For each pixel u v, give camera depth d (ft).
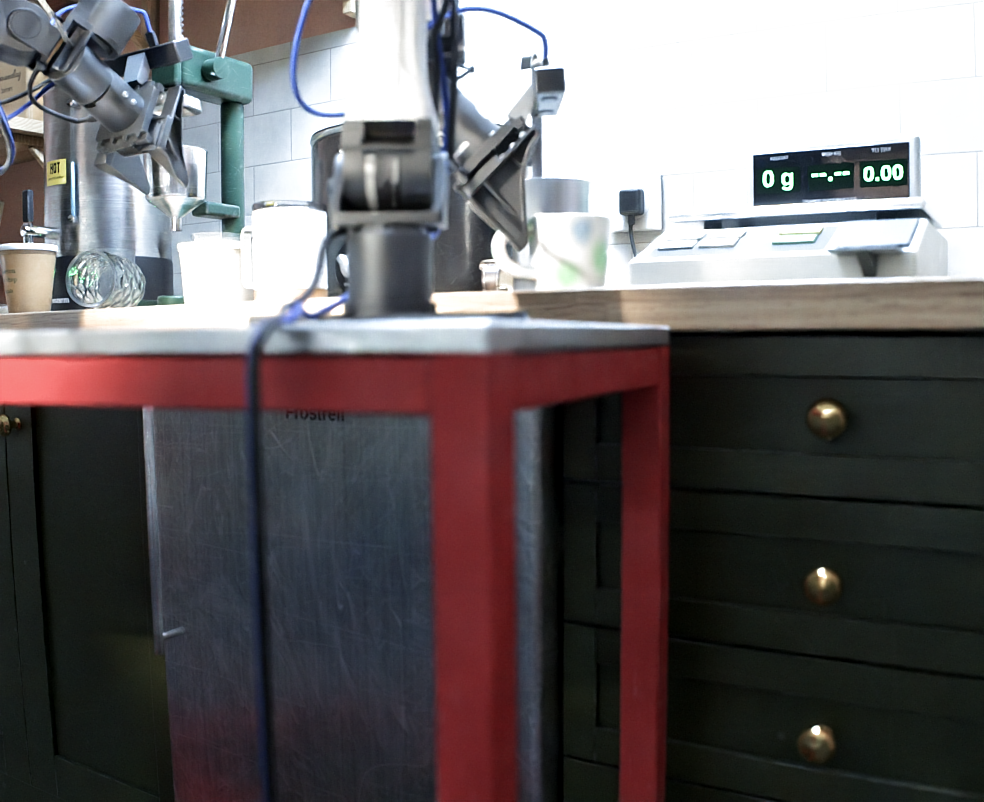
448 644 1.607
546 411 2.995
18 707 4.743
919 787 2.559
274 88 5.970
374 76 2.276
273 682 3.595
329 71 5.739
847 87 4.245
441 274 4.061
